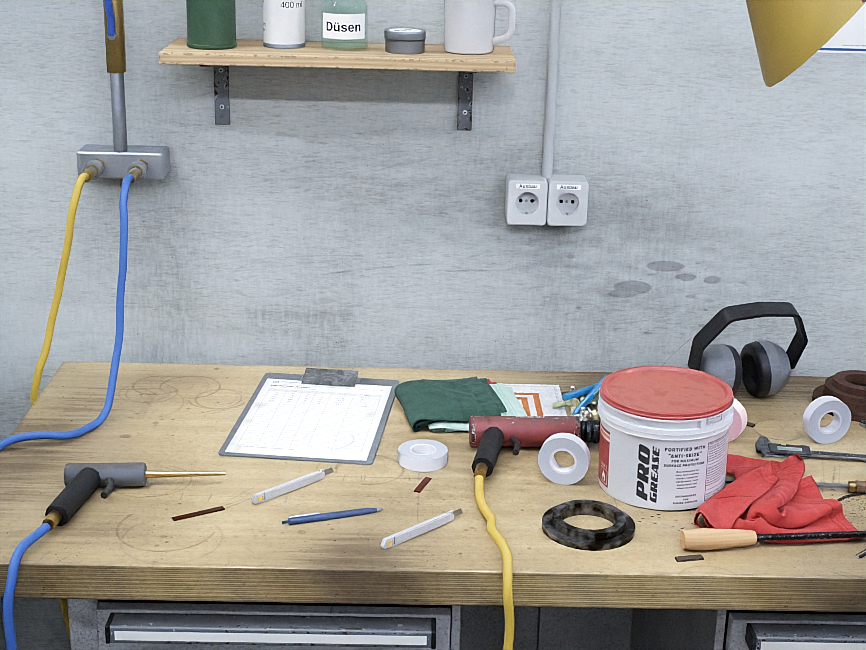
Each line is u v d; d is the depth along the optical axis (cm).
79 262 232.3
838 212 230.9
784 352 224.0
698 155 227.4
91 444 201.6
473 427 201.7
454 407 211.7
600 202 229.9
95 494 186.2
